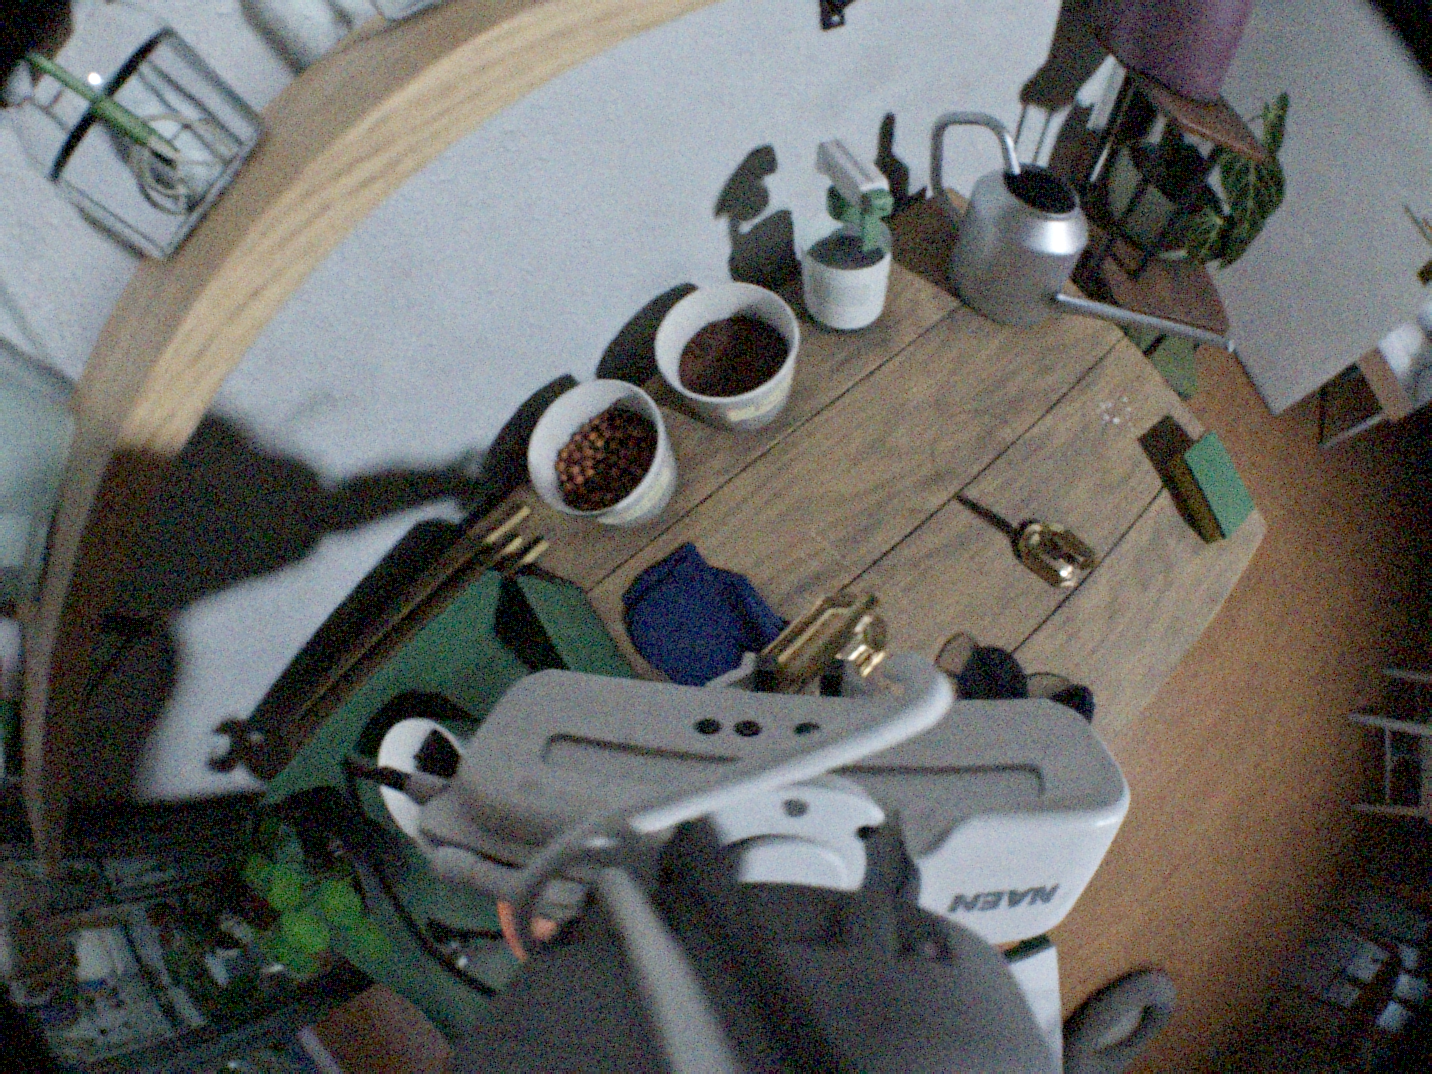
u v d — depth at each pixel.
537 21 0.072
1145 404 0.408
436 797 0.125
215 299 0.073
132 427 0.072
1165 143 0.319
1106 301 1.106
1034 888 0.093
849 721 0.055
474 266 0.308
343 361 0.291
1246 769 0.903
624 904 0.054
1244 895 0.783
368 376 0.317
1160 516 0.385
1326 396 1.020
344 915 0.300
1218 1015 0.646
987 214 0.355
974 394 0.445
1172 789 0.965
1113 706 0.362
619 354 0.493
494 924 0.413
